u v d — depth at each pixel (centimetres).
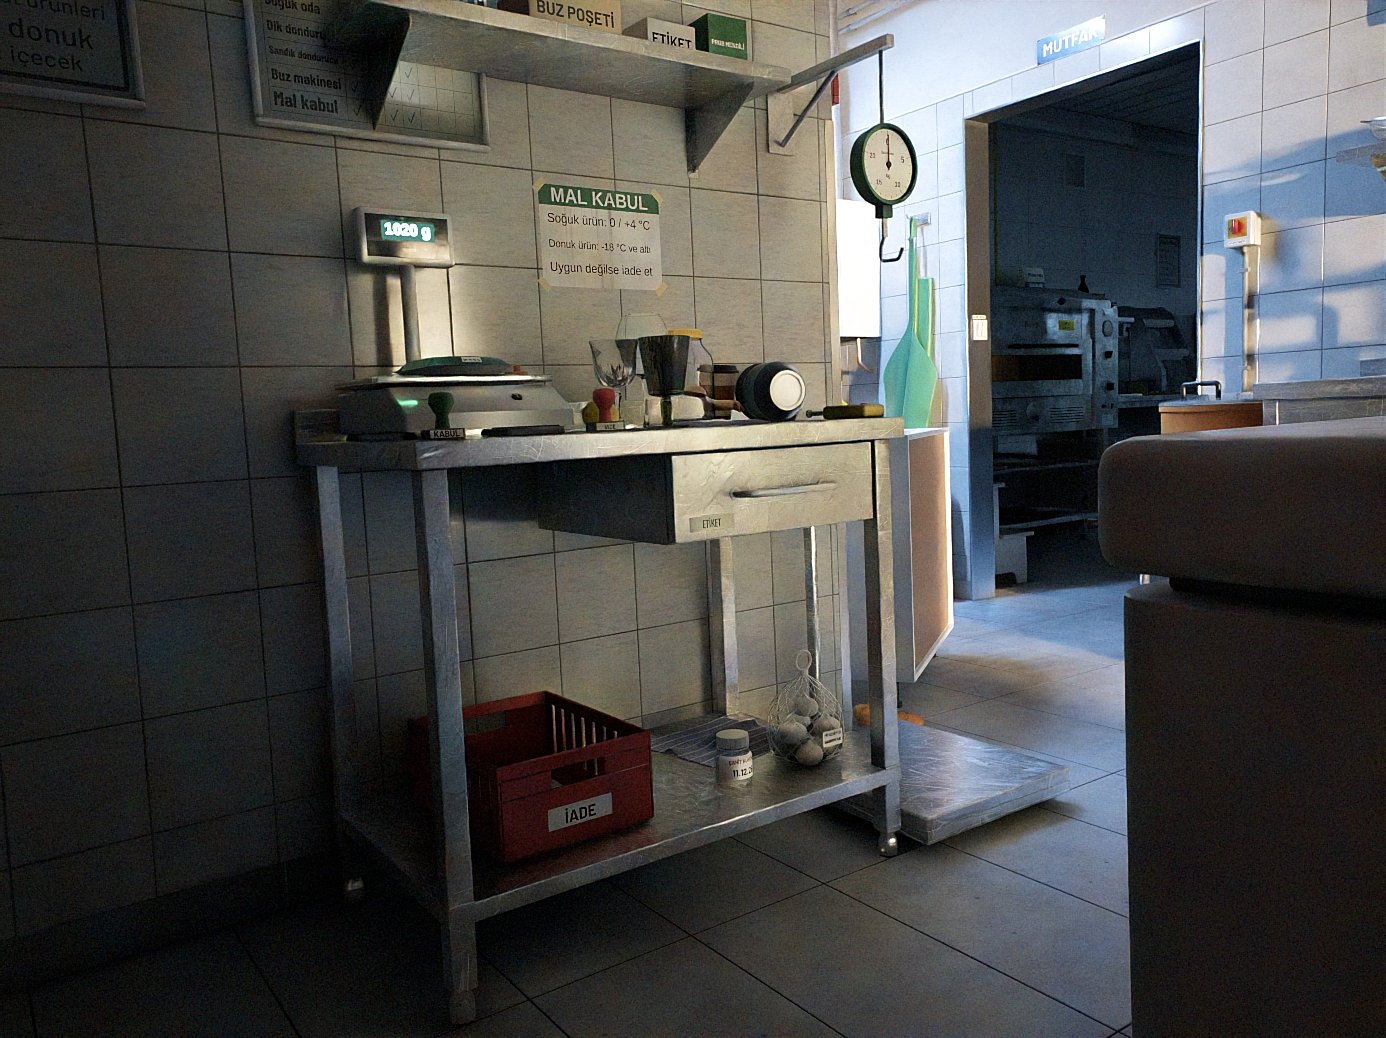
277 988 170.6
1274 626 38.6
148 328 180.8
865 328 500.2
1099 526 44.3
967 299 463.4
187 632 186.5
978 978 163.7
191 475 185.6
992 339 562.5
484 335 215.7
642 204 235.7
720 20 223.3
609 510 190.9
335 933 187.8
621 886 200.6
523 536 222.8
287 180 192.5
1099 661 356.4
